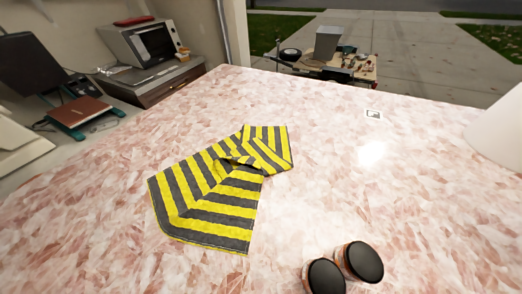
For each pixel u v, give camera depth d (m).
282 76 0.947
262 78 0.936
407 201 0.413
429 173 0.468
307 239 0.360
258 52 3.862
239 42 1.153
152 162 0.526
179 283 0.314
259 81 0.911
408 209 0.399
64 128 0.869
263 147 0.547
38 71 0.776
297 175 0.476
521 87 0.436
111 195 0.449
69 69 1.047
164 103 0.777
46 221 0.404
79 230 0.387
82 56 1.080
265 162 0.498
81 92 0.993
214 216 0.397
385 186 0.444
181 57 1.241
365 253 0.276
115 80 1.072
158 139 0.601
